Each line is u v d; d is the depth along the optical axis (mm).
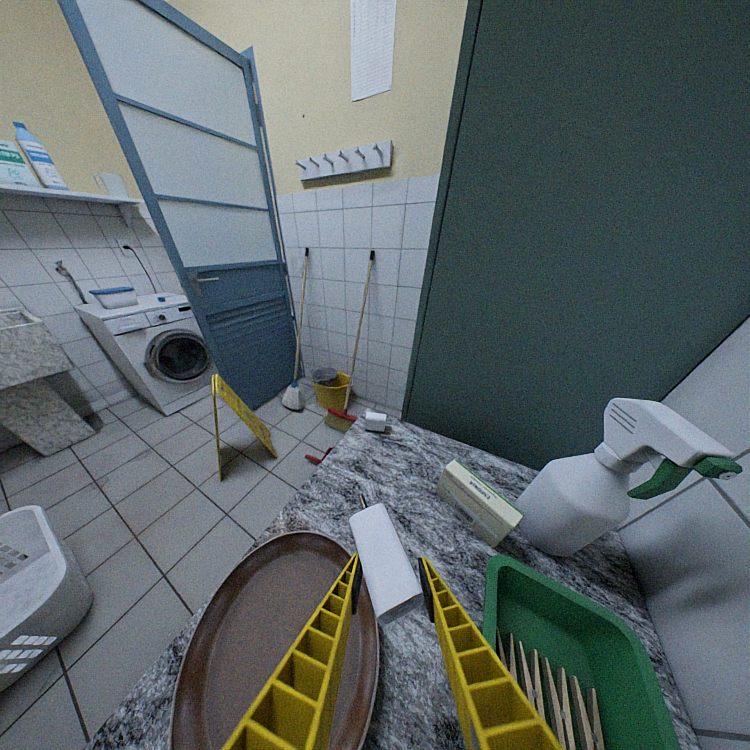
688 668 222
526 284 358
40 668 743
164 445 1554
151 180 990
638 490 216
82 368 1722
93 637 801
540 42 249
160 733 202
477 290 397
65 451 1511
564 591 239
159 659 238
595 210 287
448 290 421
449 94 876
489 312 404
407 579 110
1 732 646
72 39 1315
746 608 199
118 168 1599
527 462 516
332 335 1823
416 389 574
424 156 1003
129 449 1525
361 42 926
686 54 213
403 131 997
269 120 1260
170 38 921
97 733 202
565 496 269
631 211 273
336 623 85
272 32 1059
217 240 1285
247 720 54
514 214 326
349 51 958
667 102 229
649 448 211
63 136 1379
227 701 212
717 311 278
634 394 358
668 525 281
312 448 1528
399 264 1281
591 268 314
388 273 1339
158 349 1575
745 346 263
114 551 1023
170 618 840
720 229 249
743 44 199
